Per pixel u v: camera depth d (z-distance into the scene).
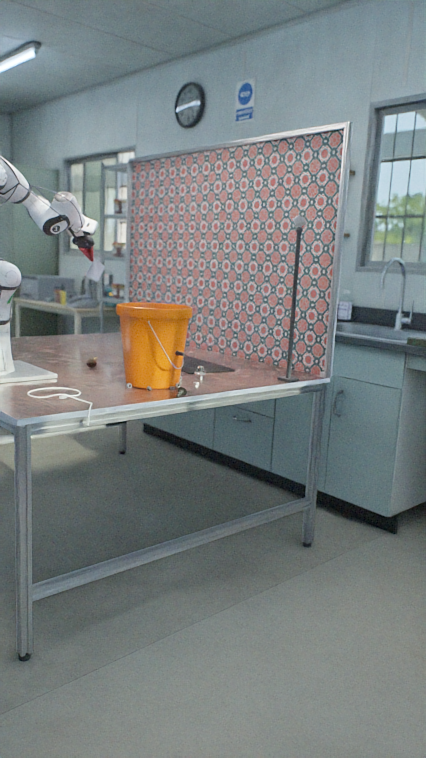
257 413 3.214
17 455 1.660
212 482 3.266
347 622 2.040
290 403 3.027
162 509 2.881
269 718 1.591
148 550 2.023
